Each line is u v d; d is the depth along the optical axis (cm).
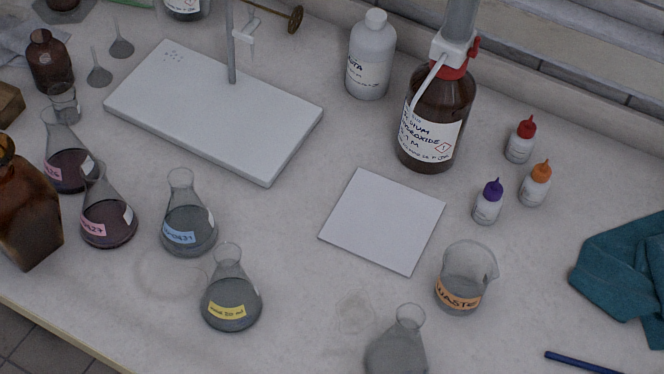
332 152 134.8
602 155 136.1
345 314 117.6
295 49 148.4
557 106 139.1
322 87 143.1
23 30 146.2
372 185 130.4
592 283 119.5
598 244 125.6
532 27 126.2
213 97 138.1
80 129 136.0
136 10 153.1
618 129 136.0
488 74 141.9
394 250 123.4
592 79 133.4
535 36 127.2
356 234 124.9
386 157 134.5
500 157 135.2
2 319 213.4
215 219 126.5
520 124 129.8
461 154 135.4
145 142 134.9
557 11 123.3
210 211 127.3
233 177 131.2
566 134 138.5
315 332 115.8
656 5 118.4
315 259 122.8
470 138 137.4
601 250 123.1
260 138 133.3
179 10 148.5
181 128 134.0
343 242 124.0
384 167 133.3
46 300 117.5
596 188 132.1
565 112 139.2
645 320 118.3
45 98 139.8
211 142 132.5
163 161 132.7
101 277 120.0
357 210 127.5
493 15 128.4
